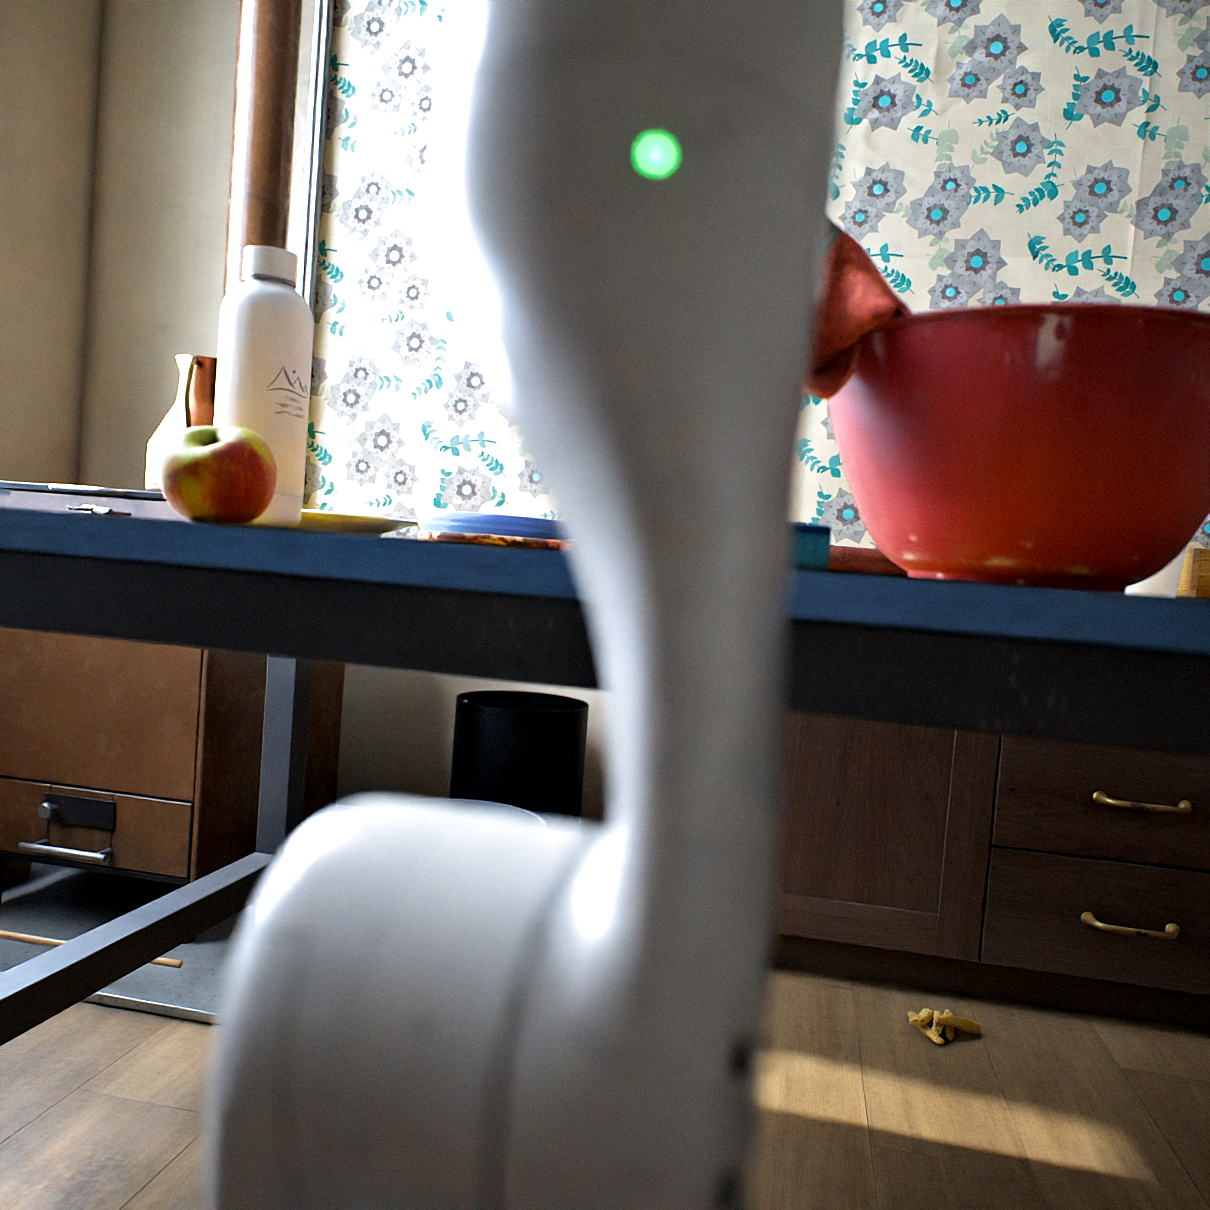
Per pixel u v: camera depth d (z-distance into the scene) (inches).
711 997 6.96
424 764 90.89
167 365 94.49
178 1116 47.29
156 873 66.14
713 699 7.20
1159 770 64.00
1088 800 64.86
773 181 7.75
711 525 7.33
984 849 66.17
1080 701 18.91
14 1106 47.09
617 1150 6.57
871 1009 64.89
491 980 7.07
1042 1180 47.52
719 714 7.23
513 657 21.37
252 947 7.58
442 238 8.52
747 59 7.60
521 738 75.58
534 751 75.84
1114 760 64.49
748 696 7.52
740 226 7.58
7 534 23.64
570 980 6.97
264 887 8.07
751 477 7.61
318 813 81.78
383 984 7.19
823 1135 49.89
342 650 22.25
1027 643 19.09
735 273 7.54
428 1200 6.87
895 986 68.84
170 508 64.79
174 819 65.44
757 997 7.67
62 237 91.95
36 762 67.27
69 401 94.55
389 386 59.00
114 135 94.78
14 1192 41.14
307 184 58.95
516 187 7.62
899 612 19.21
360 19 58.74
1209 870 63.64
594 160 7.40
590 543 7.76
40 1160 43.30
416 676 90.77
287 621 22.53
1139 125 49.77
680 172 7.41
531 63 7.61
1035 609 18.67
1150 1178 48.36
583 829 8.58
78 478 96.57
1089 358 21.15
